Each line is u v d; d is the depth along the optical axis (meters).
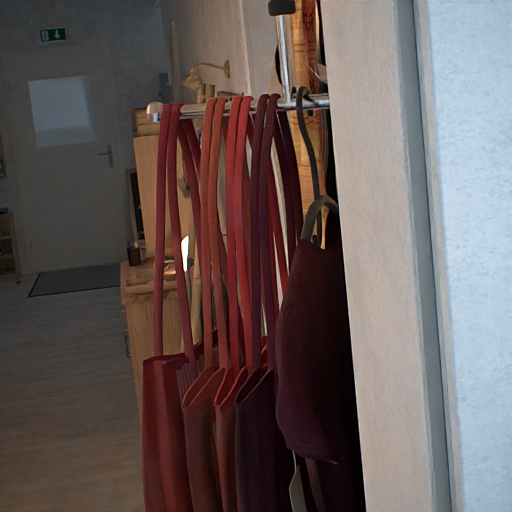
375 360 0.782
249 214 1.294
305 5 1.785
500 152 0.612
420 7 0.603
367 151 0.725
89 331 8.486
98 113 11.101
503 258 0.621
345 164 0.805
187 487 1.235
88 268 11.195
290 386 1.025
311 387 1.085
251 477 1.168
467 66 0.602
